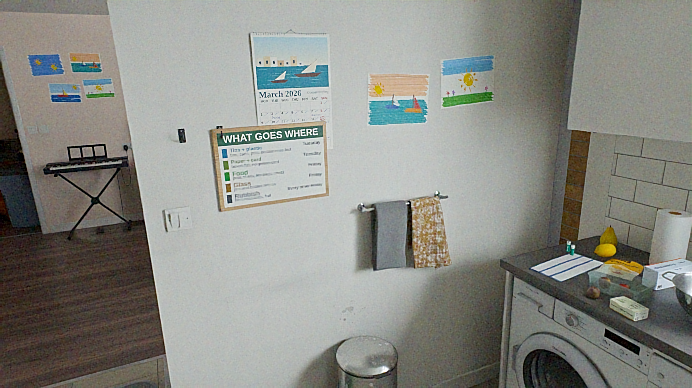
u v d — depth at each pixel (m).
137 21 1.394
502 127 2.108
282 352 1.903
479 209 2.173
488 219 2.214
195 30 1.467
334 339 2.000
